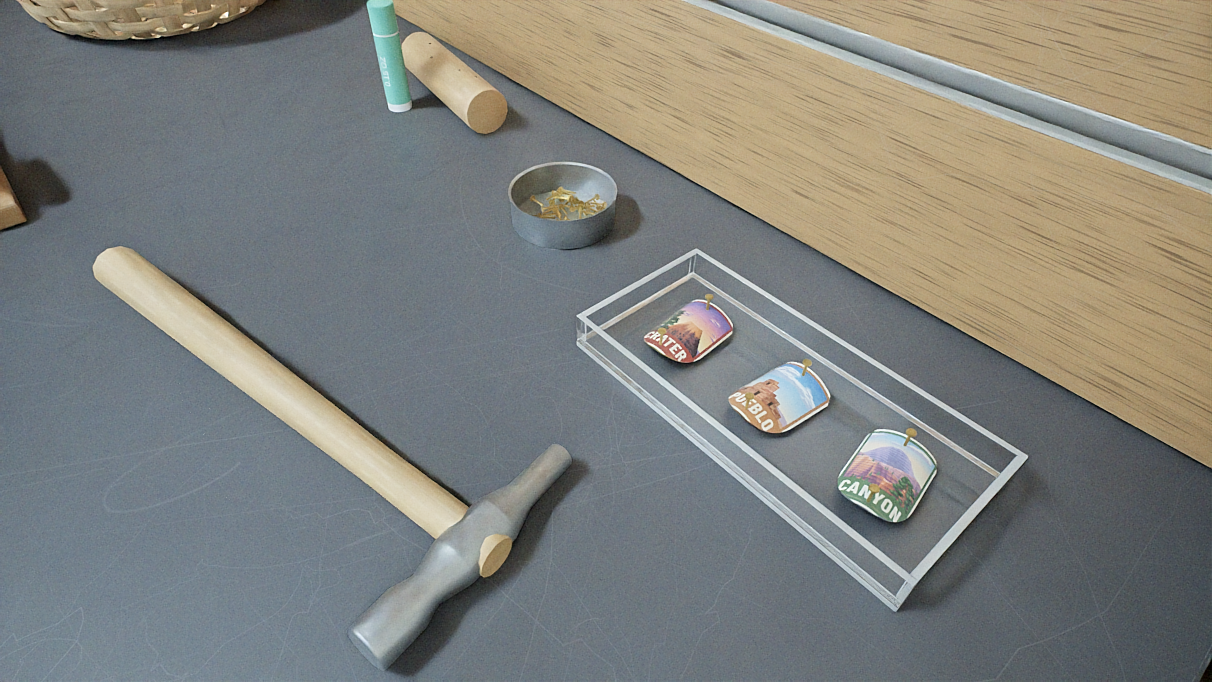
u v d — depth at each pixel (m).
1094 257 0.259
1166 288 0.246
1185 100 0.219
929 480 0.255
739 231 0.373
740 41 0.336
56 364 0.300
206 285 0.338
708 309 0.311
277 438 0.272
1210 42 0.209
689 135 0.391
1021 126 0.258
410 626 0.207
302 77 0.507
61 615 0.222
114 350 0.306
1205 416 0.256
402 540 0.241
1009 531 0.245
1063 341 0.282
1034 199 0.266
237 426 0.276
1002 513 0.250
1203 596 0.229
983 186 0.279
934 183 0.294
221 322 0.294
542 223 0.351
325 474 0.260
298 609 0.223
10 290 0.334
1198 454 0.263
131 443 0.270
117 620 0.221
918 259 0.316
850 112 0.308
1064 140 0.250
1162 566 0.236
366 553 0.237
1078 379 0.285
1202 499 0.255
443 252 0.358
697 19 0.350
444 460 0.265
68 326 0.317
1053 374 0.292
